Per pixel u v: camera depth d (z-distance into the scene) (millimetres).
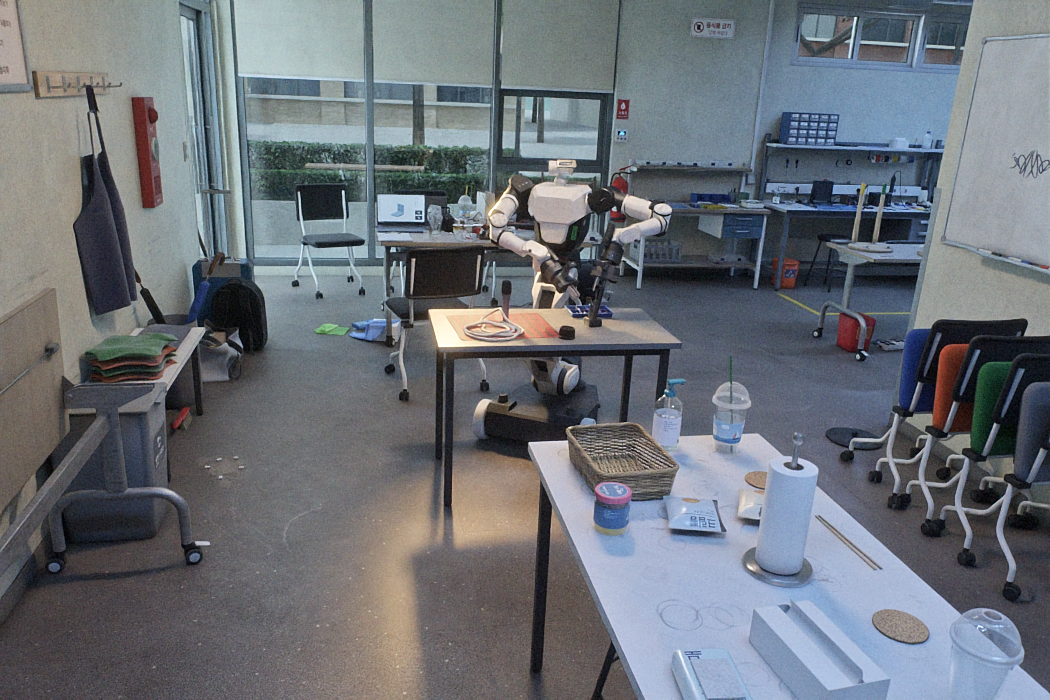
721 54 7354
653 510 1925
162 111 4715
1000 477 3698
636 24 7134
